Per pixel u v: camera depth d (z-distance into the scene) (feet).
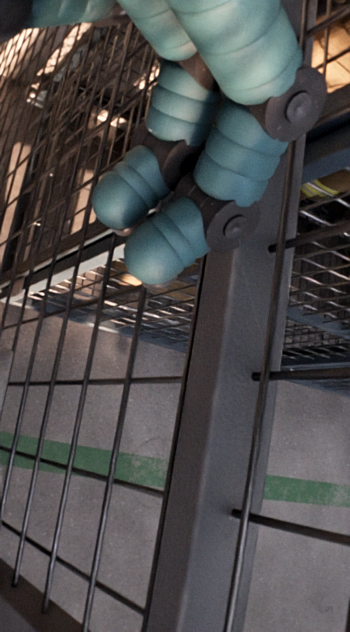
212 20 0.252
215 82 0.340
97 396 4.836
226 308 0.695
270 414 0.710
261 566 5.590
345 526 6.314
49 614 0.974
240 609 0.652
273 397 0.716
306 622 5.844
